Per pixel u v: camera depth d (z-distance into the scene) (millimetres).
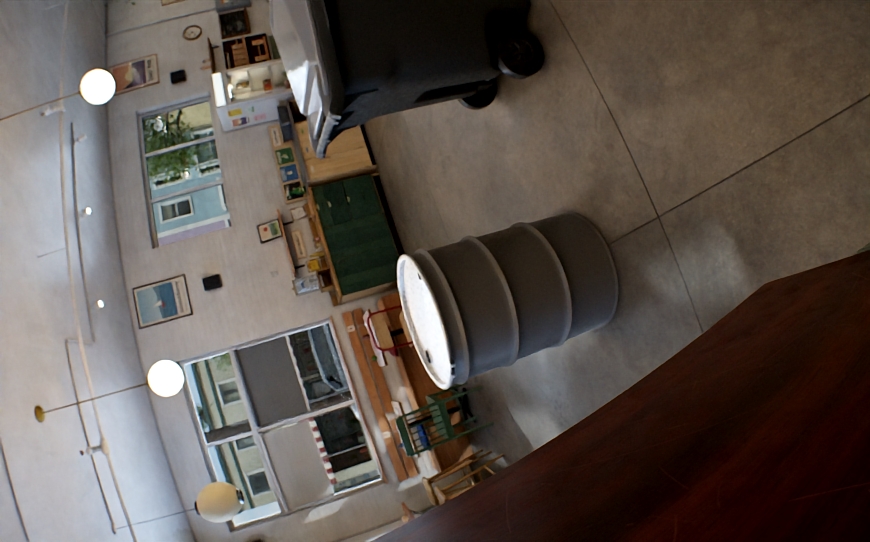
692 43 1301
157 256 5336
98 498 2971
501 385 3821
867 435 115
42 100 3583
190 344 5189
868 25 775
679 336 1752
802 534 97
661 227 1704
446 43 1855
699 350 319
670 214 1640
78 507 2640
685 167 1506
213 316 5346
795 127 1066
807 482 116
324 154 2317
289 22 1688
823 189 1037
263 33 6490
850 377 154
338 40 1684
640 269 1886
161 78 5920
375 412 5517
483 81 2379
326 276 5715
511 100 2466
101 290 4369
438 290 1822
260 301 5540
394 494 5328
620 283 2040
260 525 4842
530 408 3377
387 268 5537
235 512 3270
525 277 1917
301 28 1636
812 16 903
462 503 262
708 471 160
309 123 2325
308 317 5640
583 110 1937
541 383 3092
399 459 5434
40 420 2554
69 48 4368
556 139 2193
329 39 1628
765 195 1228
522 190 2648
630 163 1767
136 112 5735
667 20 1358
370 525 5157
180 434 4886
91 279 4169
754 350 254
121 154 5512
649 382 314
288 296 5643
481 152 2998
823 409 148
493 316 1852
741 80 1183
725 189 1368
